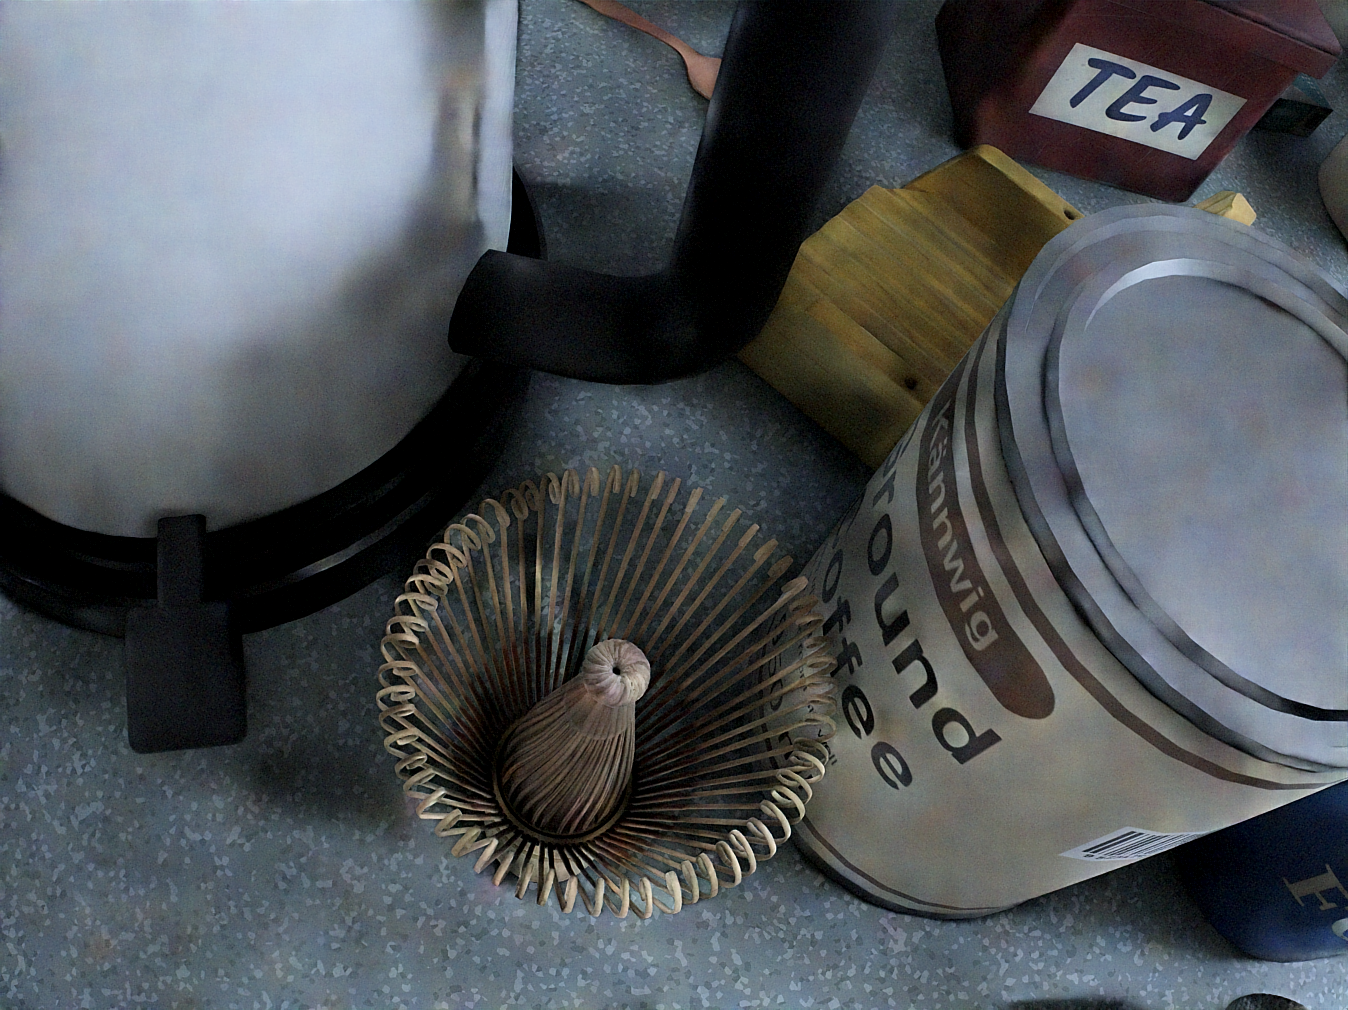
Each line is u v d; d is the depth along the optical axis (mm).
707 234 185
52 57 105
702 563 185
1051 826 198
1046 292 171
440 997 225
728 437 303
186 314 157
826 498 307
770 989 253
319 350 186
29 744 205
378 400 213
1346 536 179
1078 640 156
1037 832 202
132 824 210
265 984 210
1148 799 177
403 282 193
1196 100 358
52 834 201
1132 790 176
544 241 278
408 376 217
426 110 165
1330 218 458
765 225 181
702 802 264
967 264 349
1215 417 177
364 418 213
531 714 186
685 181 331
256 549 225
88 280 140
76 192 125
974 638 175
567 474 170
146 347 158
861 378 291
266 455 198
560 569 272
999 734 183
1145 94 355
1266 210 440
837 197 350
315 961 217
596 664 154
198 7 112
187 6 110
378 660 246
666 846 257
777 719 253
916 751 204
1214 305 188
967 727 188
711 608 283
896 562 192
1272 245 196
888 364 287
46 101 110
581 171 318
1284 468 179
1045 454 159
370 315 191
